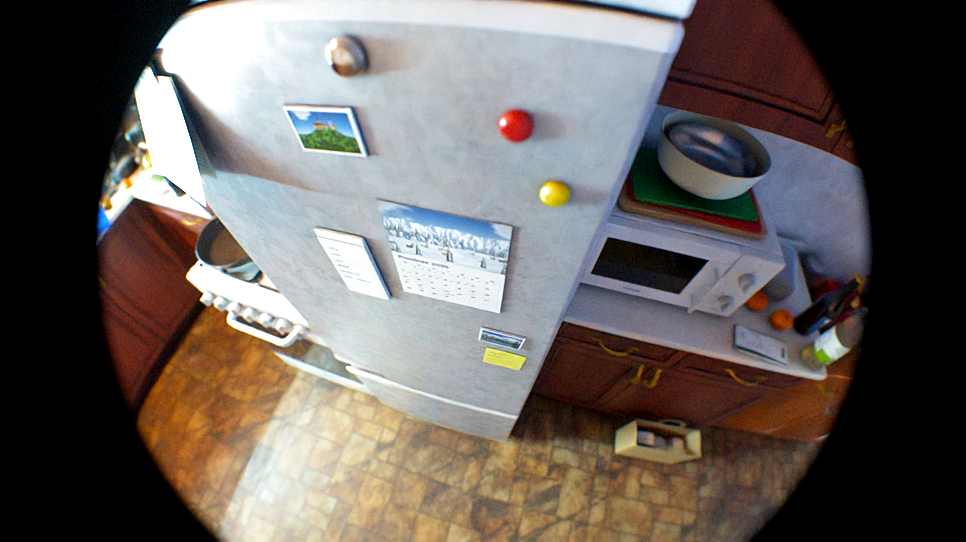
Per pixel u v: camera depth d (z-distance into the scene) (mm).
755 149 708
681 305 889
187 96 315
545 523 1300
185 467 1339
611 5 194
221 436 1451
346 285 560
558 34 196
